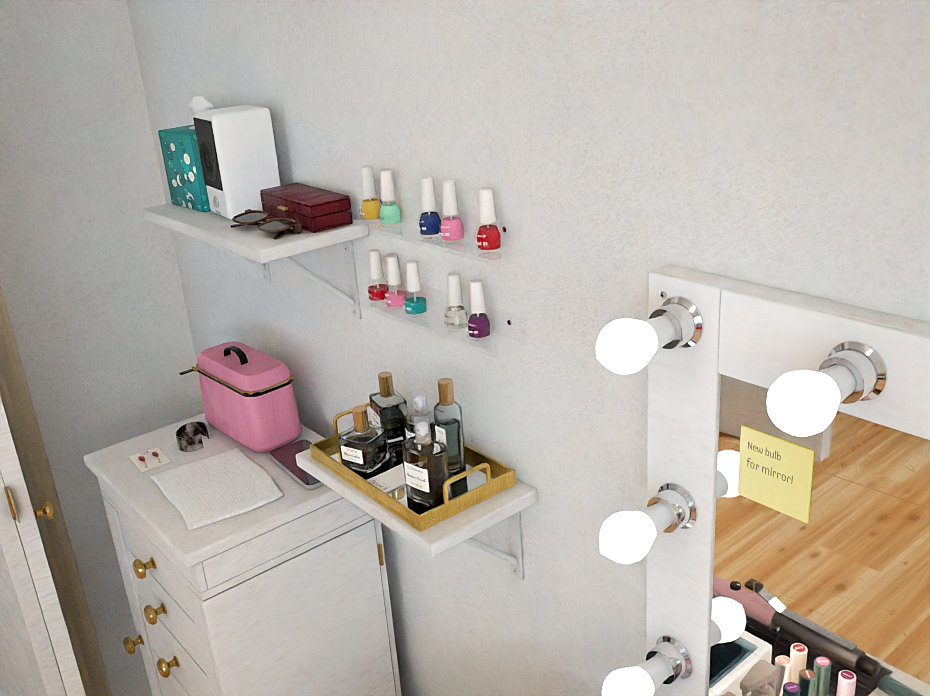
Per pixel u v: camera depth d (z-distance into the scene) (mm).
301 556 1408
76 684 1640
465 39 1059
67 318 1870
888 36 690
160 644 1619
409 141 1202
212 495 1416
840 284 781
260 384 1499
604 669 1207
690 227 887
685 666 1014
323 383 1608
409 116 1186
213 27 1539
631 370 823
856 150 735
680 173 877
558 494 1174
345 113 1301
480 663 1462
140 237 1926
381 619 1552
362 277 1397
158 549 1422
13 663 1747
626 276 971
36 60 1716
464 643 1484
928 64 674
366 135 1276
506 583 1332
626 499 1074
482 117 1076
